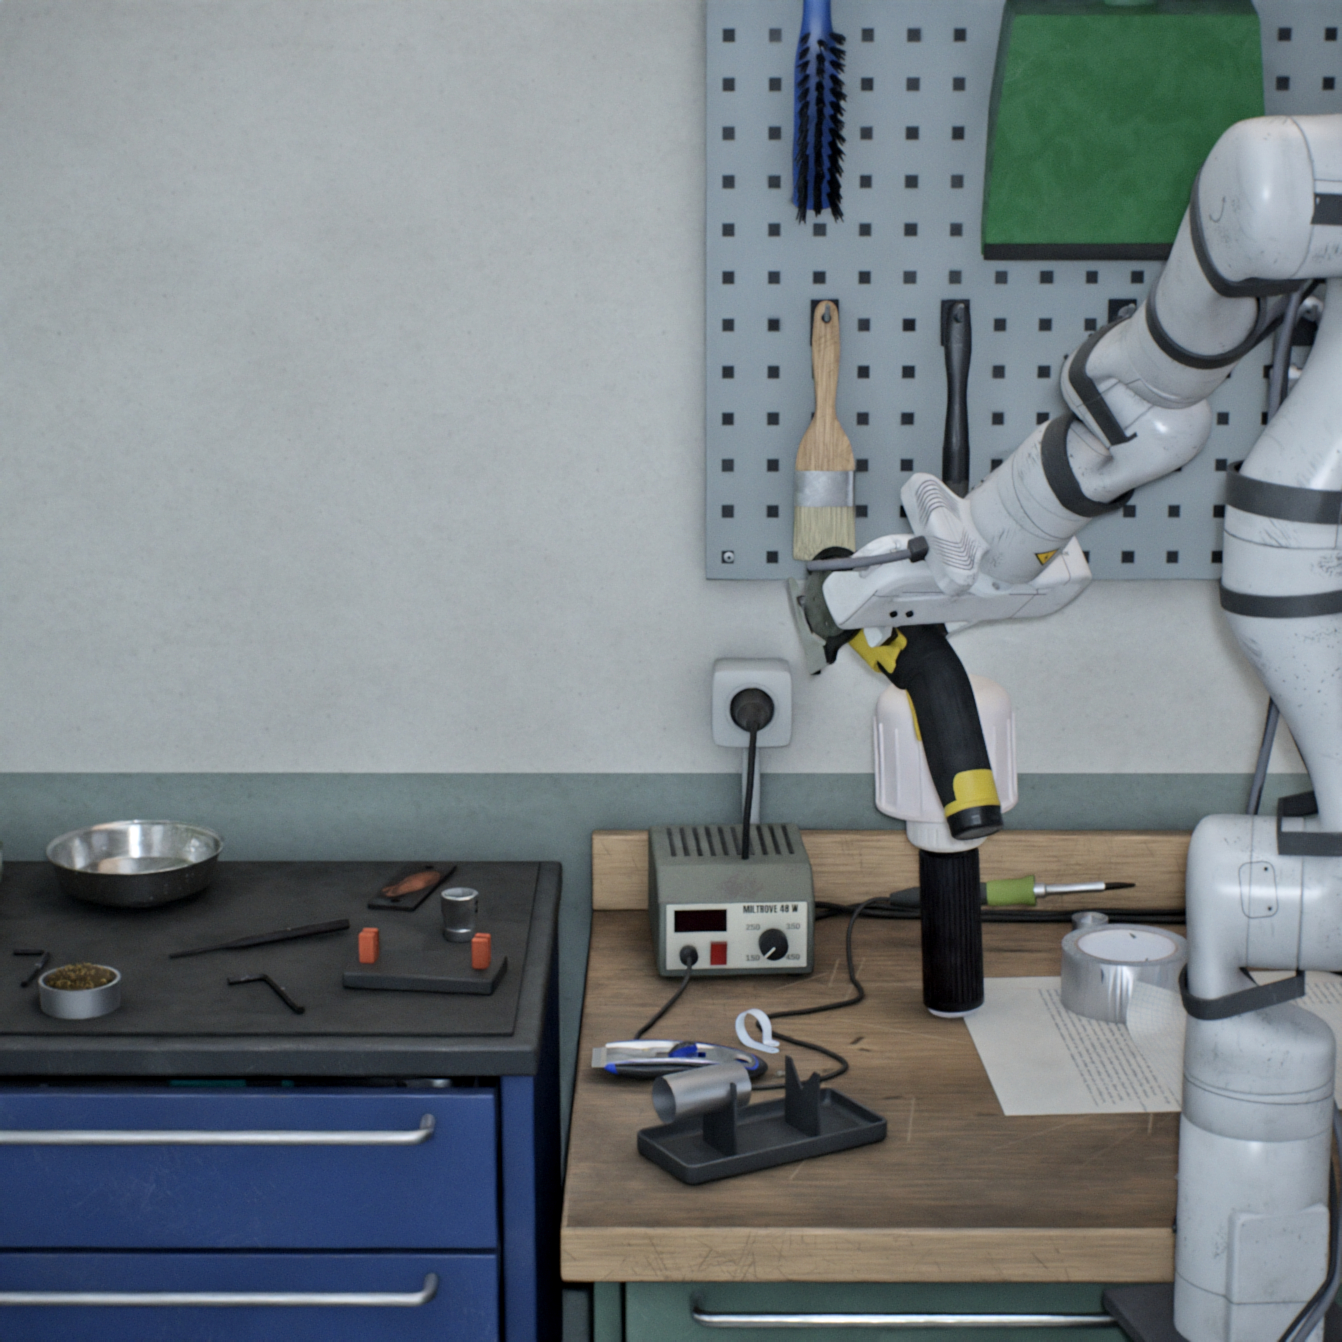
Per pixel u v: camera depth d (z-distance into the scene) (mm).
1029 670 2818
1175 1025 2561
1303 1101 1945
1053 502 2172
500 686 2826
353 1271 2442
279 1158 2420
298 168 2717
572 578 2802
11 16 2689
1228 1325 1975
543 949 2612
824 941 2769
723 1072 2292
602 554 2796
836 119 2620
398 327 2750
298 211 2726
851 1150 2325
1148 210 2657
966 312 2679
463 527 2792
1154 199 2653
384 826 2859
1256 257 1808
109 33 2691
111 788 2853
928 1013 2598
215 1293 2409
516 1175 2441
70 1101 2410
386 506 2788
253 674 2826
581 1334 2978
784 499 2756
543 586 2804
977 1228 2194
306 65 2696
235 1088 2421
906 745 2504
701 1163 2261
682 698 2827
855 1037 2546
